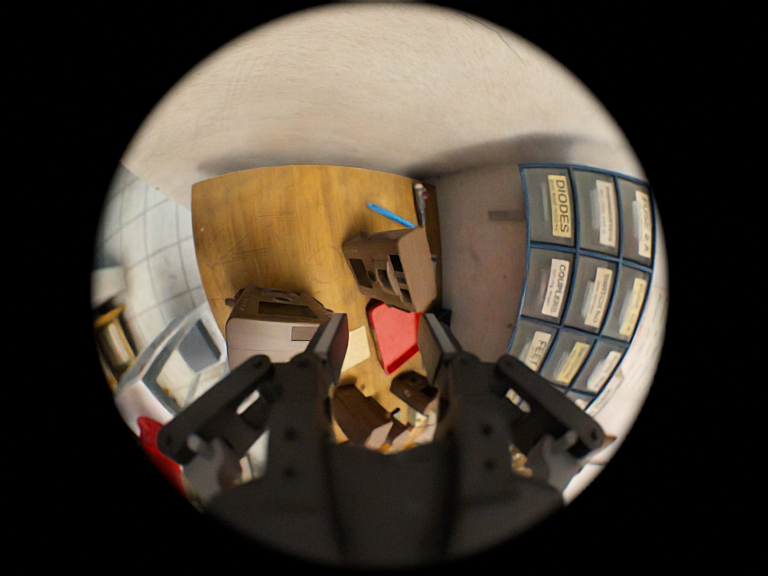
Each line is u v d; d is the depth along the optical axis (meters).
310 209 0.221
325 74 0.052
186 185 0.102
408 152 0.251
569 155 0.088
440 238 0.454
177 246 0.447
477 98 0.076
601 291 0.079
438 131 0.169
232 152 0.112
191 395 0.319
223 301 0.160
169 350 0.184
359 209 0.275
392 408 0.469
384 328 0.361
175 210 0.375
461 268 0.438
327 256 0.255
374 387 0.385
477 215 0.350
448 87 0.071
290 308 0.141
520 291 0.312
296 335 0.114
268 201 0.178
